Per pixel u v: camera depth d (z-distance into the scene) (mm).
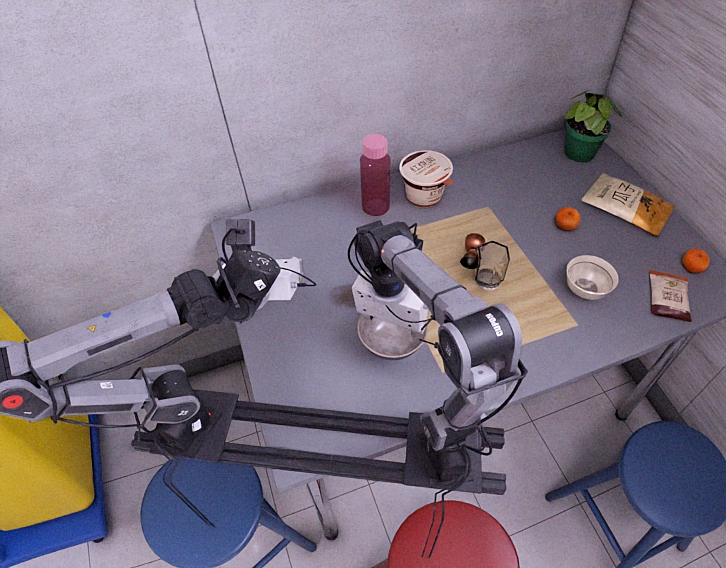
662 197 1504
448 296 667
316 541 1567
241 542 1159
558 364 1108
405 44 1245
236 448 980
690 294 1213
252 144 1301
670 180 1454
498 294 1228
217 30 1069
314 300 1232
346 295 1238
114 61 1038
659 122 1428
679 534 1133
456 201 1434
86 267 1399
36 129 1077
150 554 1545
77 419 1496
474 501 1628
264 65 1162
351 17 1150
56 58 988
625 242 1322
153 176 1270
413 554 1136
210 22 1052
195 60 1099
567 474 1670
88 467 1463
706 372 1514
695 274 1251
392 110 1374
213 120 1217
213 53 1102
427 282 702
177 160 1261
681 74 1300
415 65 1298
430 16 1213
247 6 1055
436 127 1470
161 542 1159
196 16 1033
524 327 1168
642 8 1348
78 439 1457
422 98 1379
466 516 1183
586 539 1540
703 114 1273
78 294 1457
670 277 1236
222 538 1166
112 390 810
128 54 1039
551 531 1561
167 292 754
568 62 1460
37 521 1376
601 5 1348
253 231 854
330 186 1492
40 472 1202
